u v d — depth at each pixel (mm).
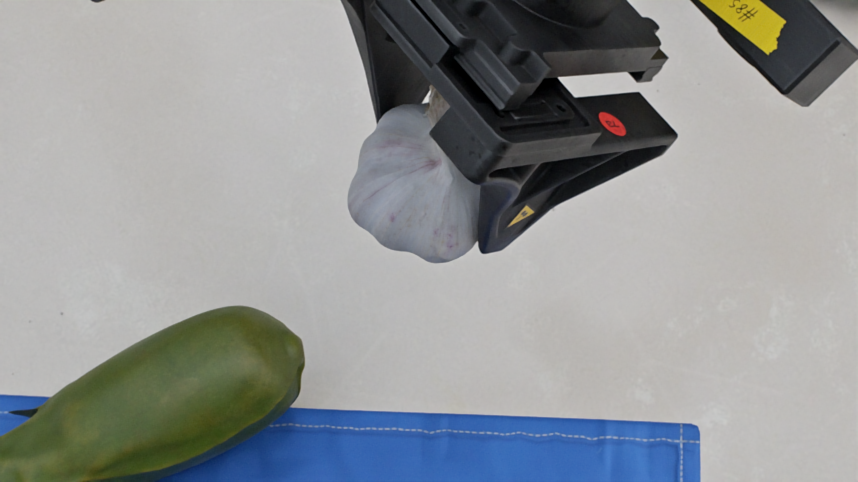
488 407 745
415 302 765
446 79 444
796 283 765
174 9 830
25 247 781
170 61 819
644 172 789
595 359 752
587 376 749
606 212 781
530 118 454
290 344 693
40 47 824
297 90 811
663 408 743
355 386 750
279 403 687
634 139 496
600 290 766
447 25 442
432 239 544
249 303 767
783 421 739
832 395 743
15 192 792
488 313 762
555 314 761
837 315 758
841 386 745
